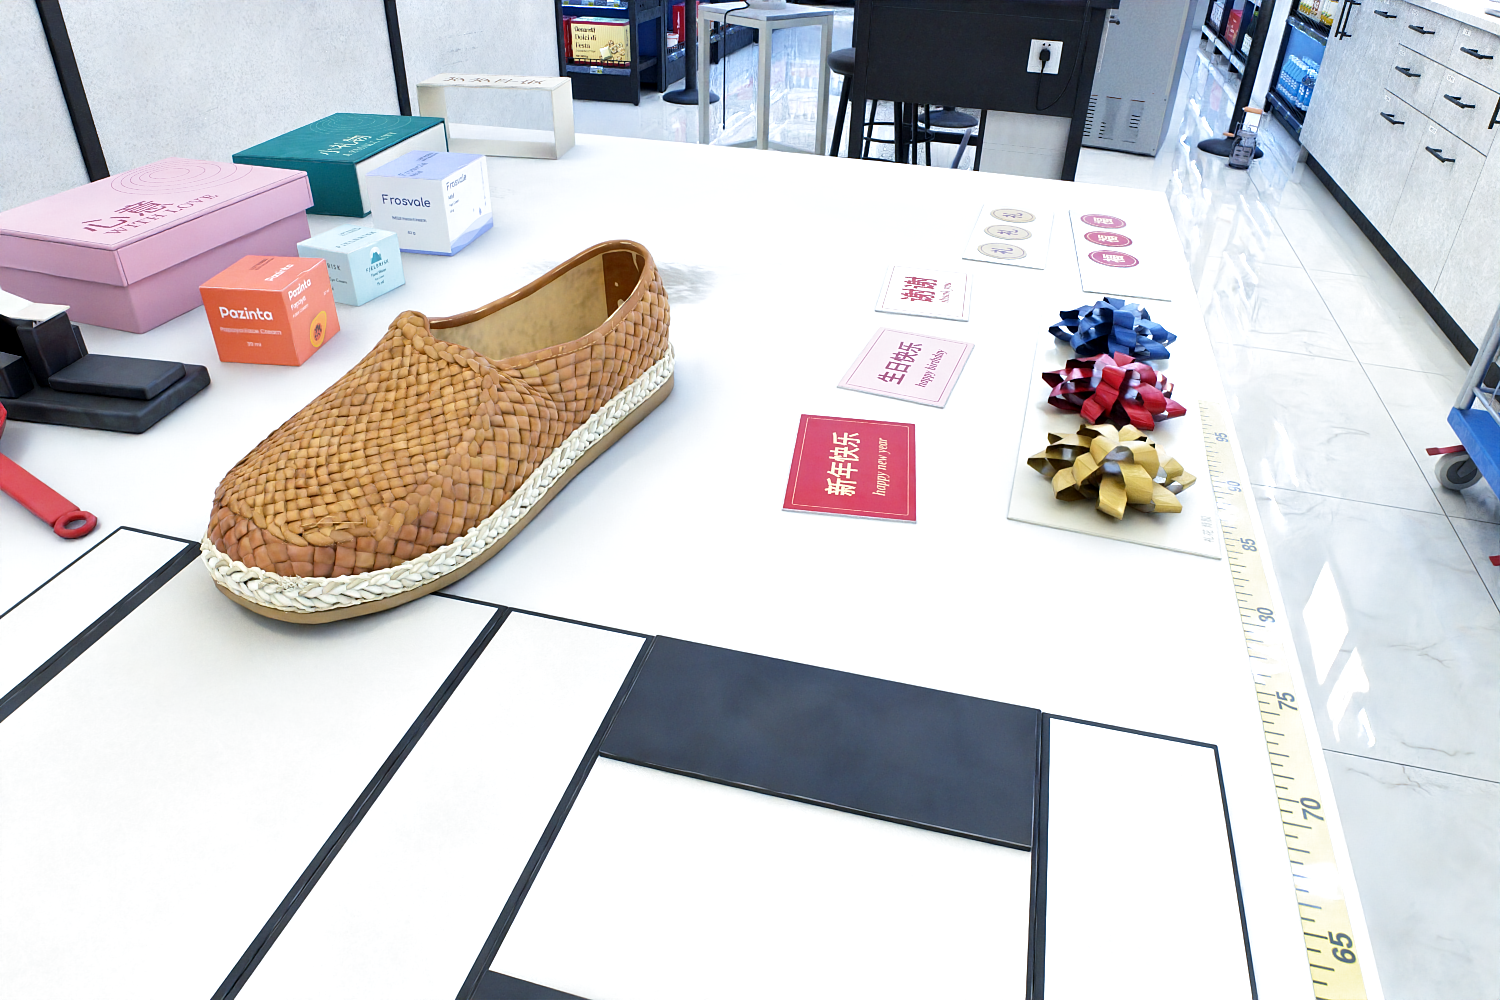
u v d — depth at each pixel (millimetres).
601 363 451
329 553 343
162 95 1974
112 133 1876
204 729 314
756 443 484
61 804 286
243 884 266
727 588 388
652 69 5424
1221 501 449
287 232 673
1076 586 394
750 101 5321
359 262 608
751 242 736
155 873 268
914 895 269
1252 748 322
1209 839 287
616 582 389
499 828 286
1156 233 787
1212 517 436
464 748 311
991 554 411
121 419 472
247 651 345
